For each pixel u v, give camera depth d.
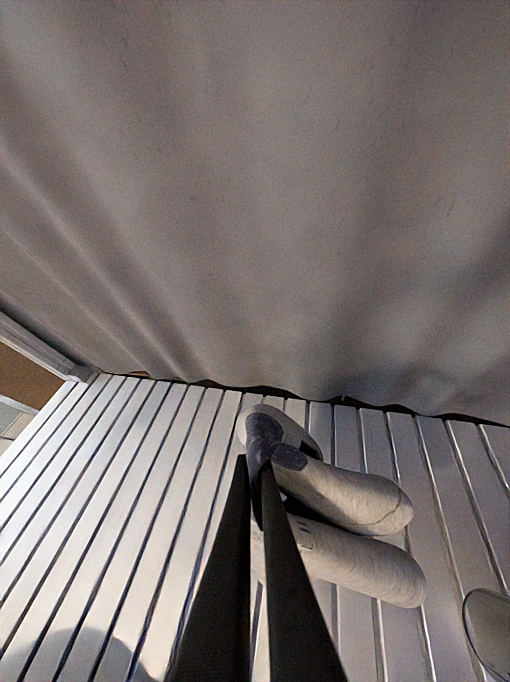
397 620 0.268
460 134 0.148
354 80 0.131
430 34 0.120
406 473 0.361
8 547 0.386
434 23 0.117
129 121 0.176
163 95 0.165
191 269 0.278
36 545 0.382
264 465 0.073
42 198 0.244
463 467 0.354
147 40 0.146
